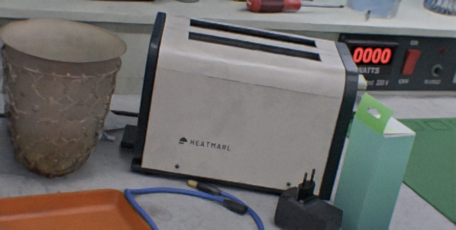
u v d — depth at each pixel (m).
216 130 1.060
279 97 1.043
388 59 1.516
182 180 1.097
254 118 1.054
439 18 1.623
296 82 1.038
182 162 1.078
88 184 1.041
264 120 1.055
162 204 1.028
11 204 0.928
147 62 1.027
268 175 1.086
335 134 1.064
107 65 0.959
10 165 1.051
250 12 1.408
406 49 1.539
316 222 0.986
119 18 1.268
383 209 1.028
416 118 1.475
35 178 1.031
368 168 0.998
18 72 0.946
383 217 1.035
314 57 1.168
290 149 1.071
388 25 1.497
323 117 1.054
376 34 1.499
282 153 1.073
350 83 1.045
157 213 1.005
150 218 0.928
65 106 0.954
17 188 1.000
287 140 1.066
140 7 1.315
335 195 1.058
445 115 1.527
